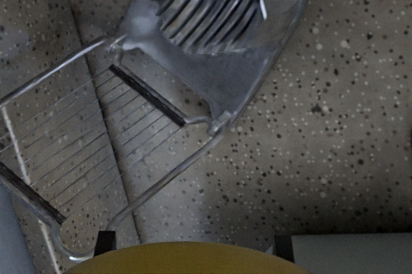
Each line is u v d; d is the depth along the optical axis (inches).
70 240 18.24
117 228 19.40
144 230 19.96
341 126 16.01
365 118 15.67
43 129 17.59
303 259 16.35
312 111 16.21
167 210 19.30
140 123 18.64
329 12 15.17
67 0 18.09
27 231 17.96
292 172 17.04
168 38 15.98
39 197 14.42
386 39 14.81
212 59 16.73
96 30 18.21
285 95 16.38
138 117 18.60
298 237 17.27
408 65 14.79
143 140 18.80
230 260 6.99
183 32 15.92
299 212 17.36
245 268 6.91
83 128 18.51
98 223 18.91
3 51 16.74
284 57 16.04
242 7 15.44
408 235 15.86
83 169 18.52
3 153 17.32
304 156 16.73
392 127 15.45
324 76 15.76
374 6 14.68
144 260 7.06
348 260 15.75
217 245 7.26
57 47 17.88
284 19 15.15
